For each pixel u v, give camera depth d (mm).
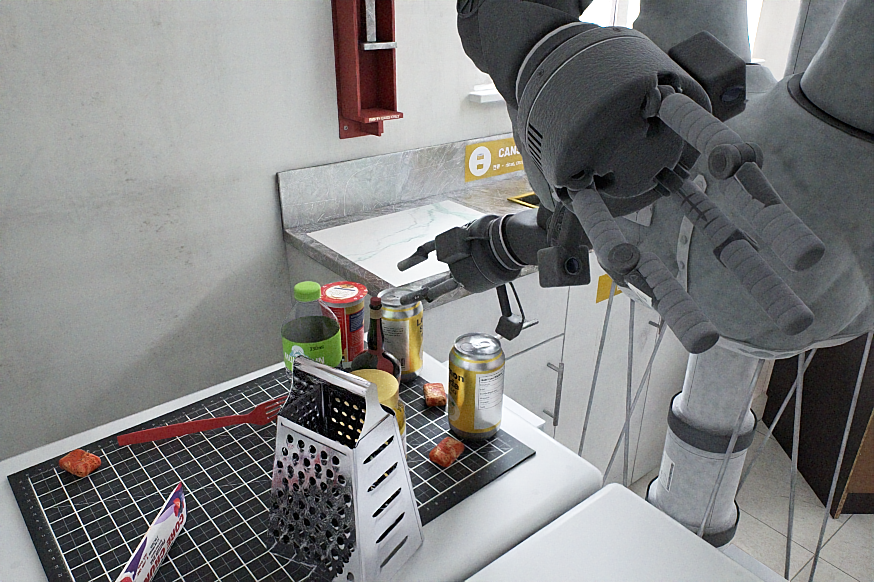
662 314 261
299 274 1463
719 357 912
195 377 1461
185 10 1190
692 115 267
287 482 621
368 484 548
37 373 1247
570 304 1455
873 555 1760
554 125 304
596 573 609
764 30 2455
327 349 700
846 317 721
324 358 702
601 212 294
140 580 564
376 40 1415
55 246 1190
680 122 271
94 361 1307
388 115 1422
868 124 624
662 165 315
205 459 747
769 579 631
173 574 602
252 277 1464
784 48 2596
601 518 672
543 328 1423
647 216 802
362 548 553
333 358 711
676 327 253
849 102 626
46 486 706
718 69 302
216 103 1282
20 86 1074
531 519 676
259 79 1319
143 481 714
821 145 631
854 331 755
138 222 1267
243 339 1505
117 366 1340
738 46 815
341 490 544
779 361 2190
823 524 1010
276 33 1308
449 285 761
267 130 1367
